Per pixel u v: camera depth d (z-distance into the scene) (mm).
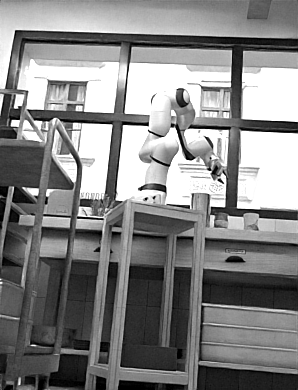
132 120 3978
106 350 2964
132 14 4235
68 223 3029
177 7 4223
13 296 1792
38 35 4244
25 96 3332
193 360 2379
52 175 2037
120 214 2534
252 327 2936
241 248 2969
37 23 4276
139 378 2277
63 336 3091
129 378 2263
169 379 2318
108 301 3607
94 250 3026
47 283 3673
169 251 2836
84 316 3590
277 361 2883
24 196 3626
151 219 2744
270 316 2955
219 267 2948
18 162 1921
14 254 3748
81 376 3482
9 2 4353
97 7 4278
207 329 2958
